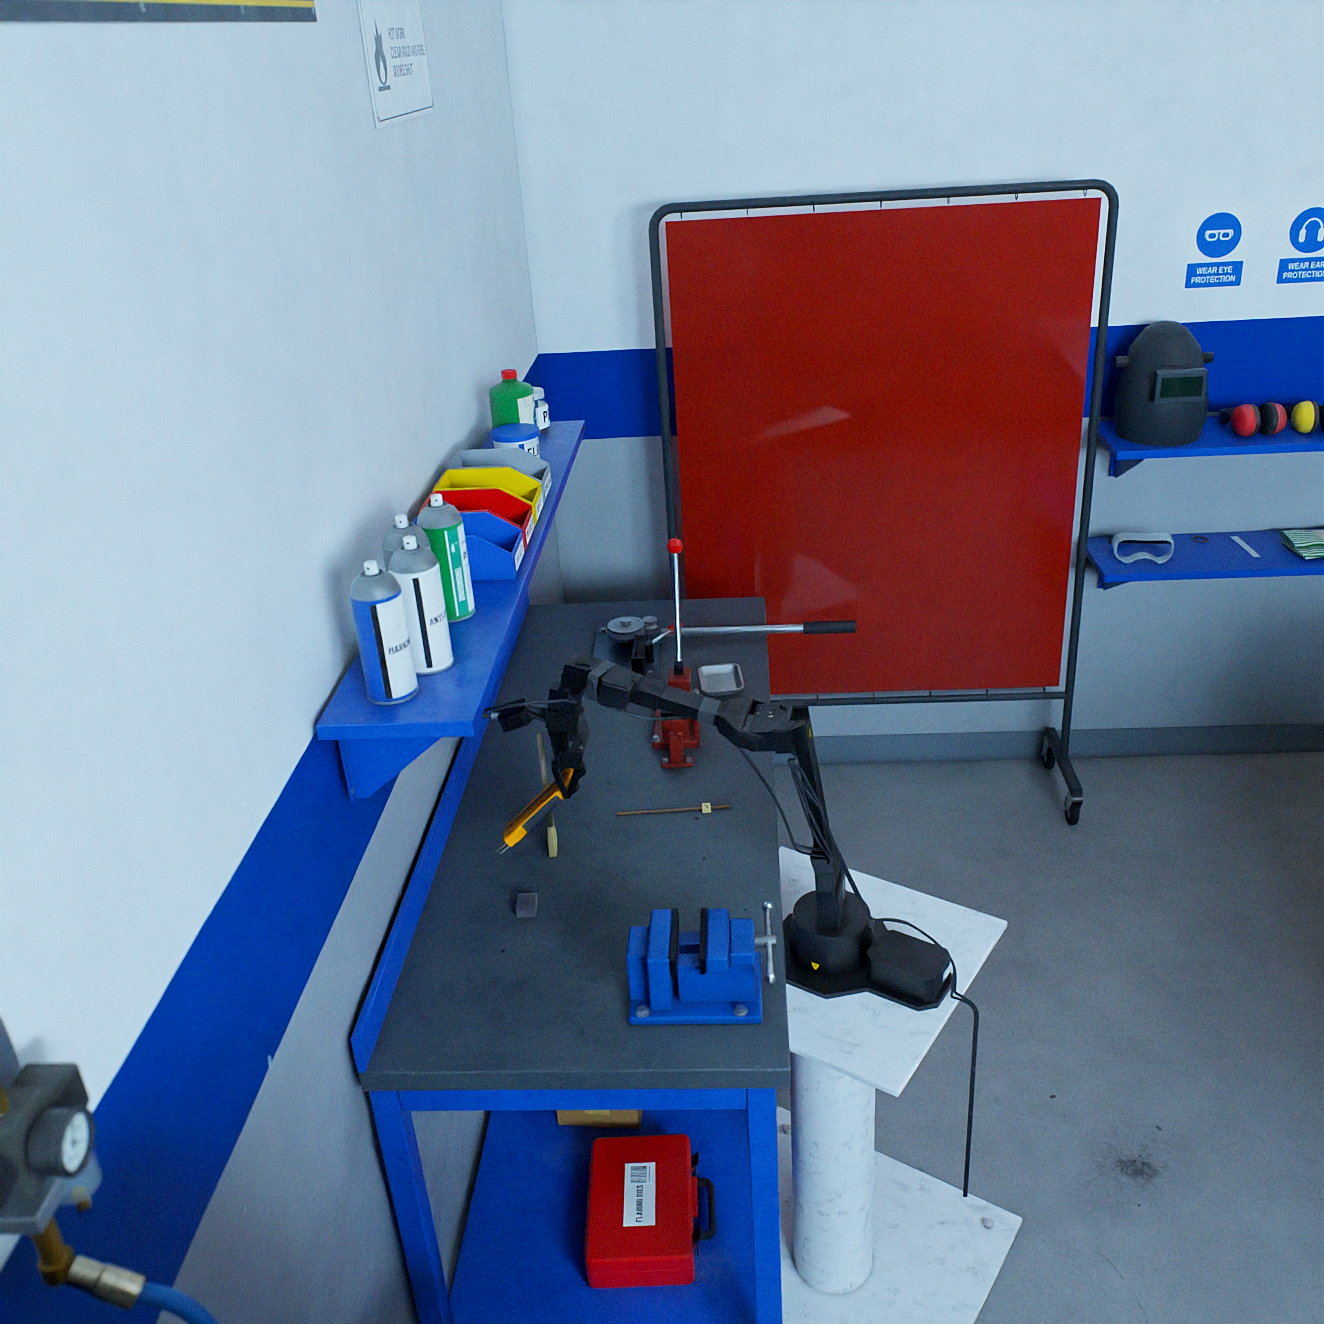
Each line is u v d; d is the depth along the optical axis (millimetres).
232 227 1386
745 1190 2256
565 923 1933
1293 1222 2378
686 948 1758
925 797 3733
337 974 1648
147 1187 1128
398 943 1845
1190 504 3506
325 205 1700
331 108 1738
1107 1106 2653
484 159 2776
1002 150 3128
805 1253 2278
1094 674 3753
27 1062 951
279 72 1544
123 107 1148
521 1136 2398
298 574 1553
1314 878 3287
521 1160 2346
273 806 1449
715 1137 2368
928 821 3622
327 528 1665
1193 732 3816
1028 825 3574
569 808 2218
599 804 2224
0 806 928
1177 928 3144
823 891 1924
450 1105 1725
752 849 2076
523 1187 2291
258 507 1434
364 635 1557
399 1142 1759
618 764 2341
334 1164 1613
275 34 1535
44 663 991
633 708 2530
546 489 2259
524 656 2771
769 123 3127
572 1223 2216
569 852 2099
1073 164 3134
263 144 1484
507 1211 2247
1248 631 3667
